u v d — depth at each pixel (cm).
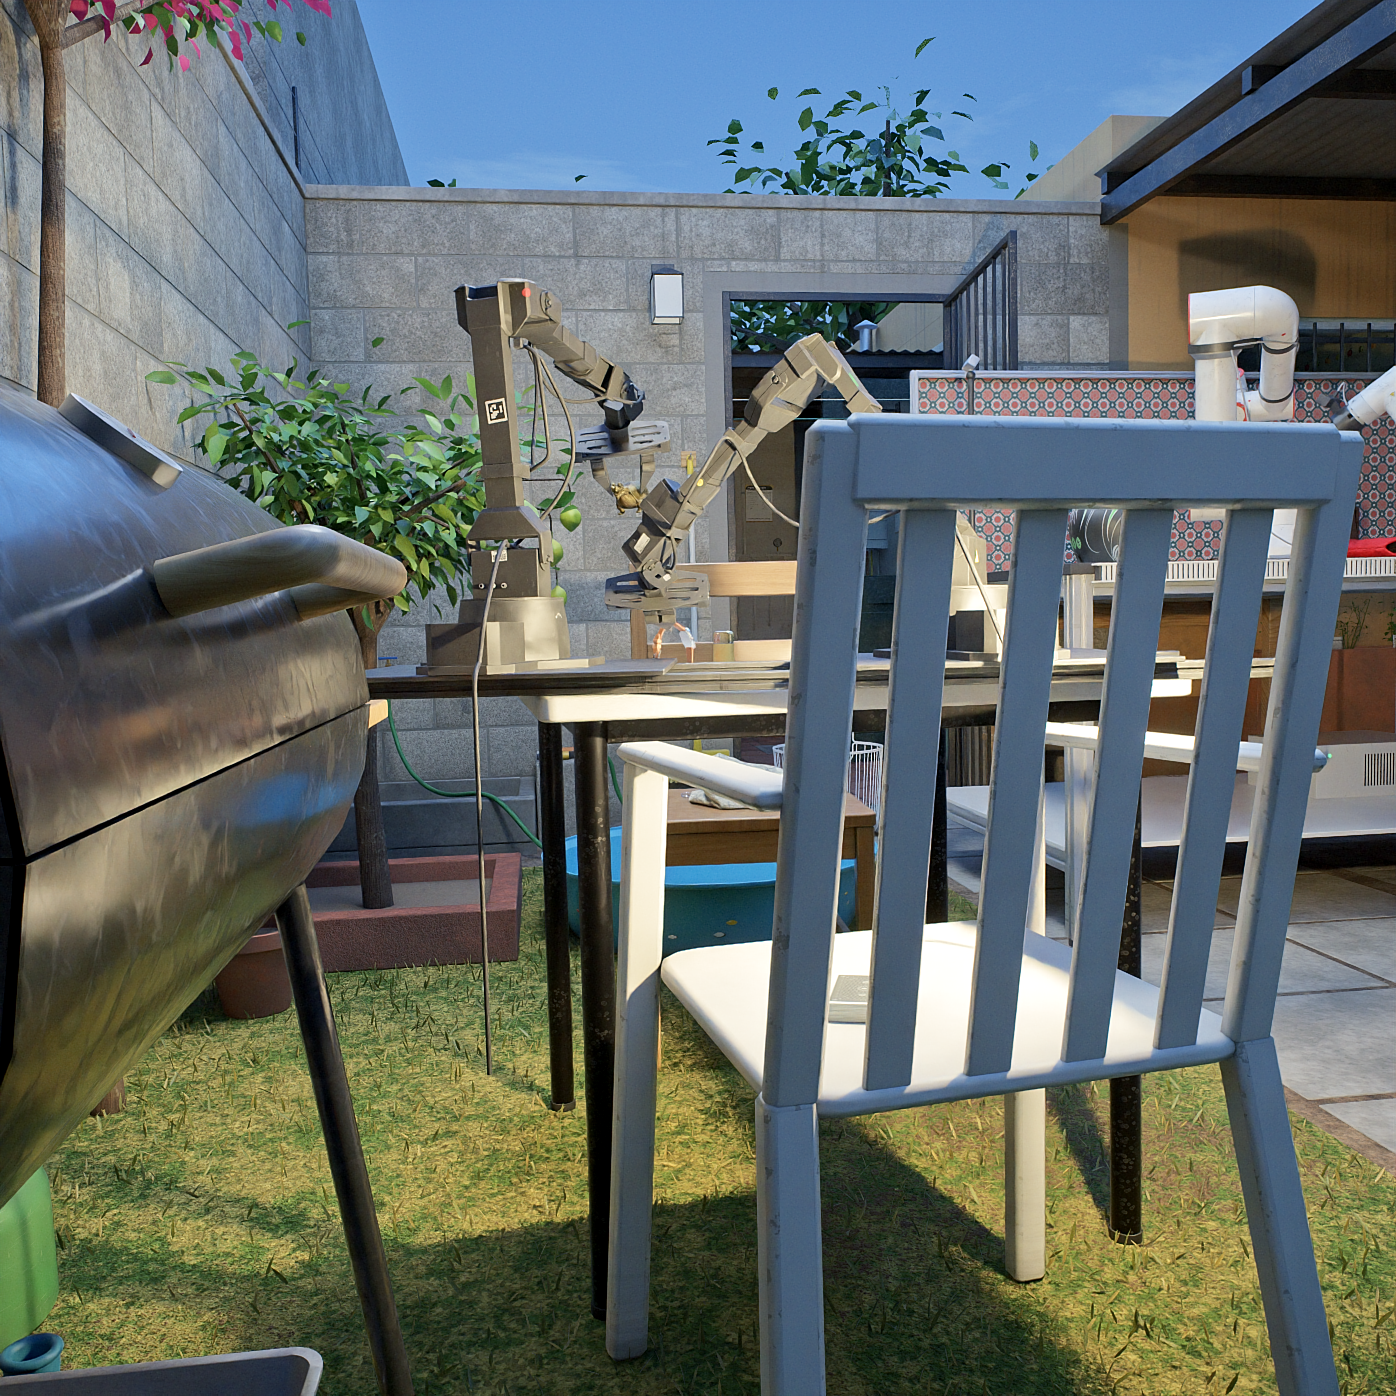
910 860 84.1
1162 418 394.3
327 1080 88.4
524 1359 129.8
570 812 429.0
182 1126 193.5
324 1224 160.4
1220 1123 184.5
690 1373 126.7
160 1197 169.3
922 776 82.6
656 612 173.7
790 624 974.2
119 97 245.2
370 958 278.7
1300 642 87.9
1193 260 493.6
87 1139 189.4
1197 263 493.9
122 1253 154.2
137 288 252.2
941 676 81.1
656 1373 126.8
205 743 47.2
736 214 467.0
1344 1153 173.4
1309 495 84.3
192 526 58.2
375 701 113.8
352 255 449.1
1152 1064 94.3
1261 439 82.3
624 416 176.0
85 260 223.2
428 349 454.8
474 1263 149.6
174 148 282.4
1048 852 296.0
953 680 127.8
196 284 297.1
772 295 471.2
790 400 150.2
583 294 461.1
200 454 295.2
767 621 971.5
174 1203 167.4
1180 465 80.9
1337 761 344.2
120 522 46.3
